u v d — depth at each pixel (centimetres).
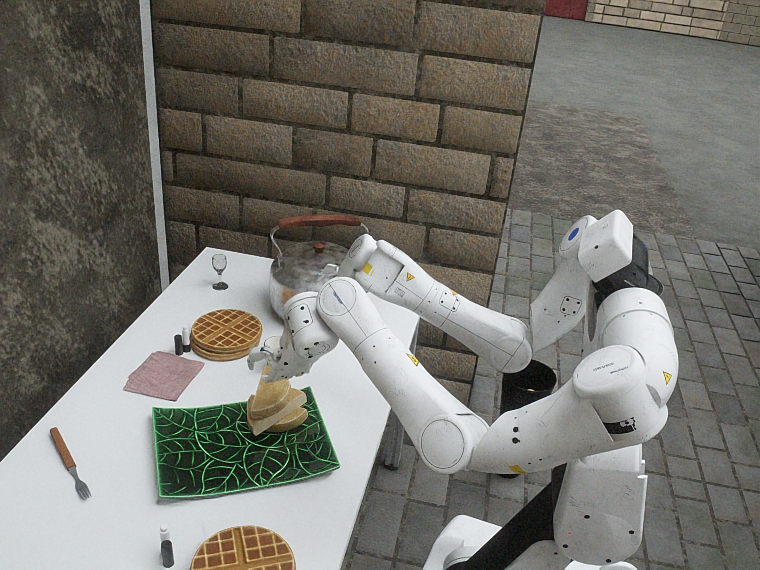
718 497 239.0
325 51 197.6
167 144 222.0
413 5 186.6
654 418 87.3
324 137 210.3
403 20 189.0
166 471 132.0
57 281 180.5
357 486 136.3
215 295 192.6
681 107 728.7
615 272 101.5
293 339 117.7
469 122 199.2
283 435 145.4
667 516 229.8
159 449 136.5
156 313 182.5
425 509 224.8
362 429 150.7
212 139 218.3
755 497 240.2
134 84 201.3
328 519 128.6
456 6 184.7
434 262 224.2
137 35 197.7
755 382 301.3
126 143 203.0
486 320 136.3
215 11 197.9
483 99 195.3
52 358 184.1
